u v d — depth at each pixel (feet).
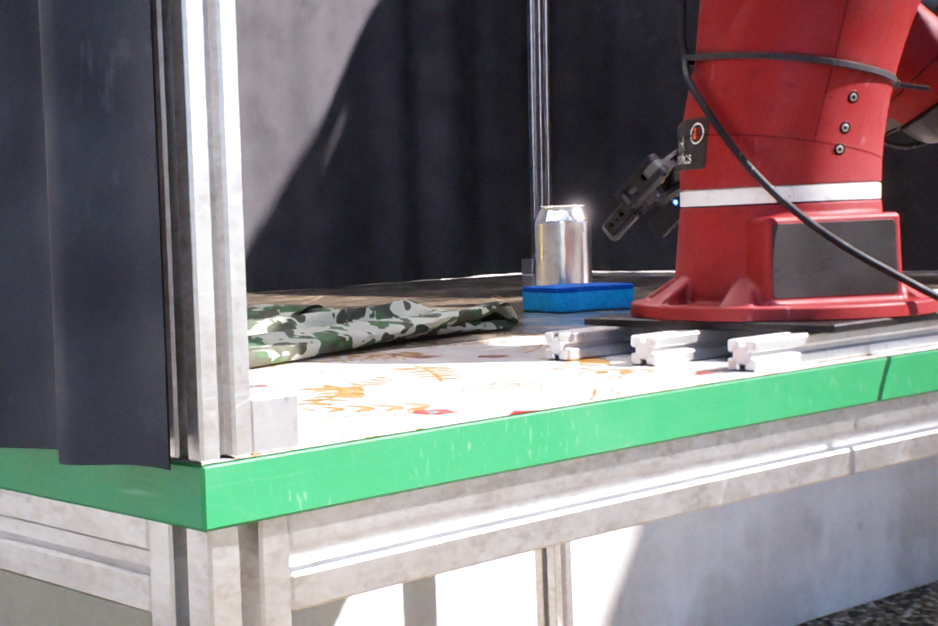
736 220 3.543
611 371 3.284
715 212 3.583
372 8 8.361
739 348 3.196
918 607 12.386
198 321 2.174
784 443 3.239
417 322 4.187
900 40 3.516
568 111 9.101
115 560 2.484
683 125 3.706
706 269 3.600
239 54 7.763
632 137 8.744
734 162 3.540
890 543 12.757
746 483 3.145
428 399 2.882
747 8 3.542
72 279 2.210
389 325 4.114
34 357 2.403
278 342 3.791
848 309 3.382
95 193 2.195
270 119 7.880
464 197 8.811
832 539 12.217
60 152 2.204
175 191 2.217
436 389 3.048
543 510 2.781
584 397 2.834
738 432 3.124
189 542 2.274
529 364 3.499
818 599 12.100
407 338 4.256
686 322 3.538
